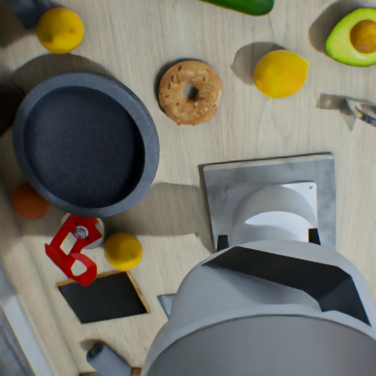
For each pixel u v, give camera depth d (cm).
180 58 55.0
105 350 80.1
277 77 48.1
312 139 57.8
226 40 53.1
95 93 52.8
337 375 8.3
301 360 8.6
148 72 56.5
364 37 45.6
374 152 57.2
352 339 9.4
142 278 73.7
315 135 57.4
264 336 9.4
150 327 79.4
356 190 60.4
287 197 56.6
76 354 86.9
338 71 52.8
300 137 57.9
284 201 55.6
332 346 9.0
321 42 51.4
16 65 58.3
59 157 59.0
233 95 56.5
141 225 68.4
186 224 67.1
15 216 70.8
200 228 67.1
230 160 61.0
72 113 56.4
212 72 53.4
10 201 69.6
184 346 10.3
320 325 9.6
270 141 58.8
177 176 63.4
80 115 56.7
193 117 56.0
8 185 68.5
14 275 69.1
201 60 54.8
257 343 9.2
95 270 60.1
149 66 56.1
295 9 50.0
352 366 8.7
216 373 8.8
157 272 72.6
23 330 73.1
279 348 9.0
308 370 8.4
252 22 51.6
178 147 61.2
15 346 24.2
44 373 78.4
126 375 81.3
